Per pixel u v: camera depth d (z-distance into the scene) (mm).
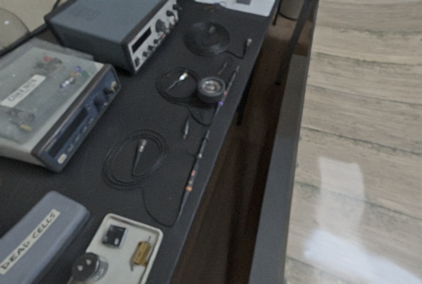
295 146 415
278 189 1020
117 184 428
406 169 371
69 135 433
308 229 320
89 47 564
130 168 448
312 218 328
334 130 409
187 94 555
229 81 579
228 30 694
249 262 1076
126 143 476
